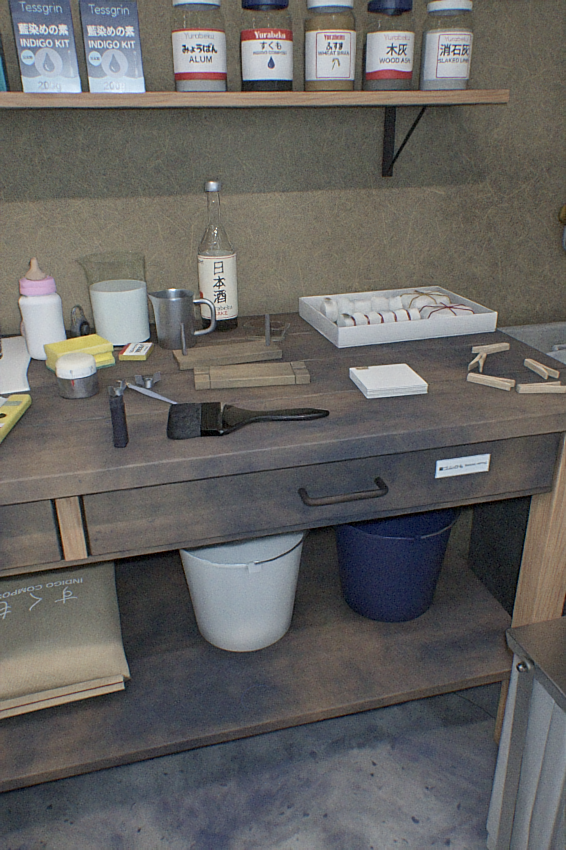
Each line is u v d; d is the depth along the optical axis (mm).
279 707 1190
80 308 1317
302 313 1465
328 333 1316
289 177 1419
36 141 1278
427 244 1557
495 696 1518
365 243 1518
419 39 1374
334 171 1437
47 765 1092
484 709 1485
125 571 1554
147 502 927
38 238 1346
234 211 1419
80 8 1119
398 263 1558
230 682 1244
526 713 992
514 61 1439
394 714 1475
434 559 1327
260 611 1265
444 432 951
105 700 1210
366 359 1212
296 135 1389
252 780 1332
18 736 1144
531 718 1002
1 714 1116
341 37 1194
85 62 1246
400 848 1208
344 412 996
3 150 1270
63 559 938
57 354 1128
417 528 1500
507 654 1301
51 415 998
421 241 1550
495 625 1375
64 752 1113
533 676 963
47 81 1143
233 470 891
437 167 1489
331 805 1283
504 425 972
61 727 1159
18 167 1288
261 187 1413
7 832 1246
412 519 1503
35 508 889
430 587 1373
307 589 1486
